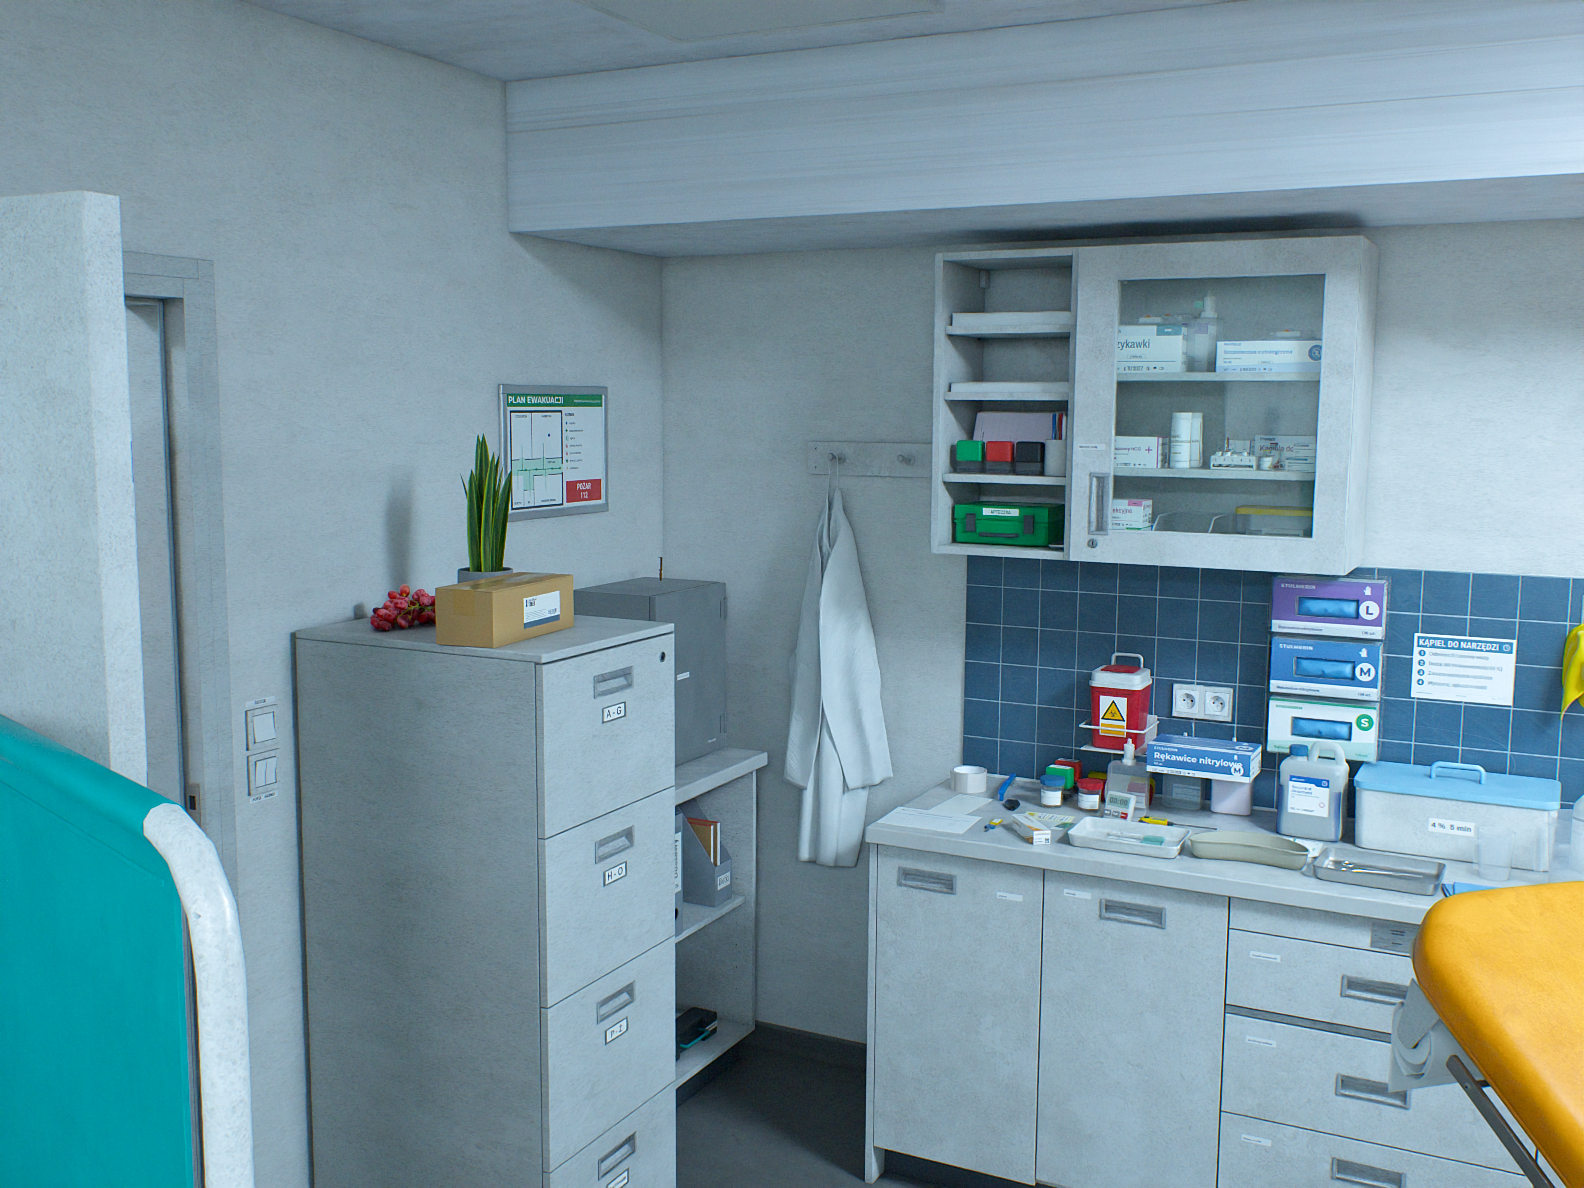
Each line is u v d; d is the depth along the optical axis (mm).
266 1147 3164
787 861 4322
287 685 3134
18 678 1448
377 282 3292
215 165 2887
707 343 4258
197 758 2944
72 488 1384
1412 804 3302
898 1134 3593
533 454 3812
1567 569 3338
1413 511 3469
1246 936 3166
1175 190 2951
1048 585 3874
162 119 2774
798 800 4284
